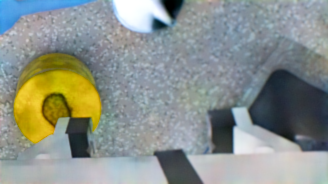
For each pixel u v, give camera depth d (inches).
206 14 16.14
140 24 14.62
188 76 17.07
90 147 8.06
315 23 15.98
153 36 16.59
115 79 17.33
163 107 17.63
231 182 5.35
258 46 16.44
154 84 17.29
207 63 16.83
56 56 16.64
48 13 16.55
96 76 17.34
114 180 5.84
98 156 18.67
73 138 7.83
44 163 6.52
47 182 6.10
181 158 5.84
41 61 16.51
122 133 18.19
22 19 16.71
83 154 7.92
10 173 6.47
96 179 5.94
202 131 17.90
